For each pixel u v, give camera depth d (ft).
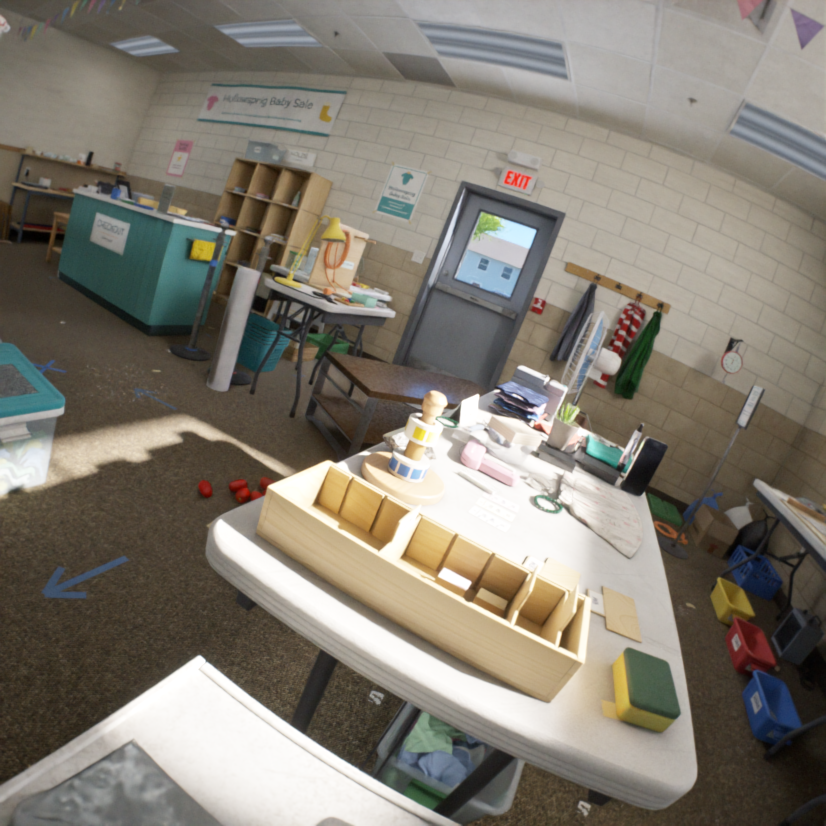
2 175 13.887
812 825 2.515
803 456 9.750
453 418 3.949
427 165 13.763
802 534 5.256
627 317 11.980
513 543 2.220
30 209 15.960
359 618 1.387
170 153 18.222
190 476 5.797
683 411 11.839
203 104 17.058
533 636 1.251
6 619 2.644
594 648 1.583
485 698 1.210
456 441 3.404
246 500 5.690
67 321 9.075
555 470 3.587
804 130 6.308
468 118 13.001
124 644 3.083
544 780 3.127
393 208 14.412
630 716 1.209
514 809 2.786
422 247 14.235
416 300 14.514
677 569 8.305
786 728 3.682
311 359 13.334
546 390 5.164
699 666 5.274
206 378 9.192
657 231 11.430
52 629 2.829
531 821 2.689
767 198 9.919
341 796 0.933
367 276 15.108
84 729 2.232
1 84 11.591
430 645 1.372
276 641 3.853
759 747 3.765
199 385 8.719
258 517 1.699
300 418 9.089
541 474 3.374
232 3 9.741
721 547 9.657
